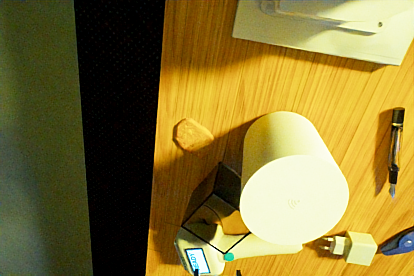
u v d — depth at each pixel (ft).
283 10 0.673
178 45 1.043
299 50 0.974
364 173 1.140
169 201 1.405
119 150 5.097
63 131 5.147
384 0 0.621
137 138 4.904
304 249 1.385
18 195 6.191
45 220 6.414
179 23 1.007
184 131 1.182
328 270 1.419
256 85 1.058
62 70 4.577
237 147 1.194
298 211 0.783
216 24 0.986
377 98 0.999
